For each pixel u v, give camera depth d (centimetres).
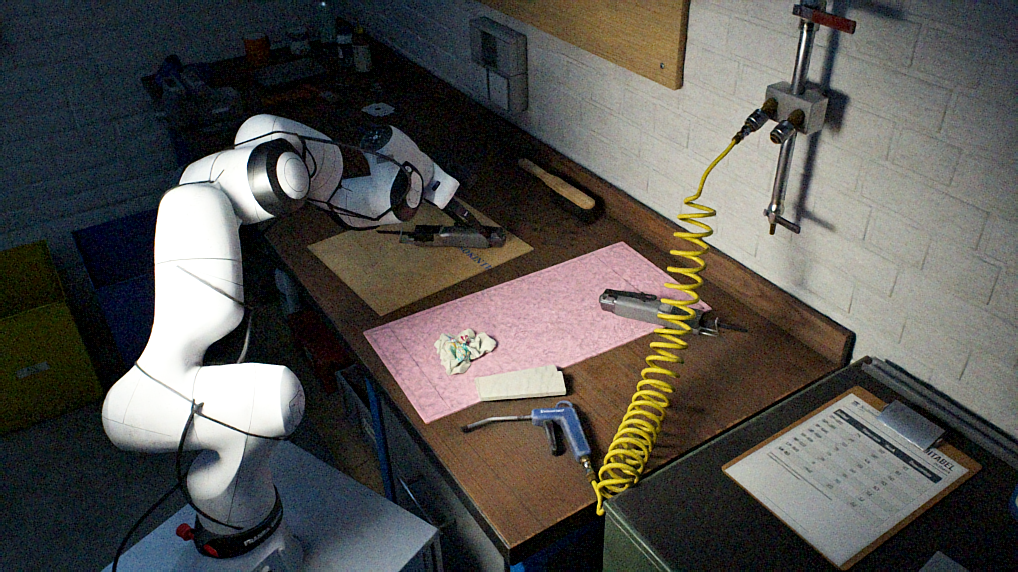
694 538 115.8
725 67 155.2
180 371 107.1
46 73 269.3
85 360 272.5
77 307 311.7
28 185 282.5
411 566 131.7
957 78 118.3
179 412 105.4
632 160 189.1
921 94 123.6
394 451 172.1
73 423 273.9
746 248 166.8
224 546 117.7
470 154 228.3
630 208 191.2
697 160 170.7
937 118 122.7
